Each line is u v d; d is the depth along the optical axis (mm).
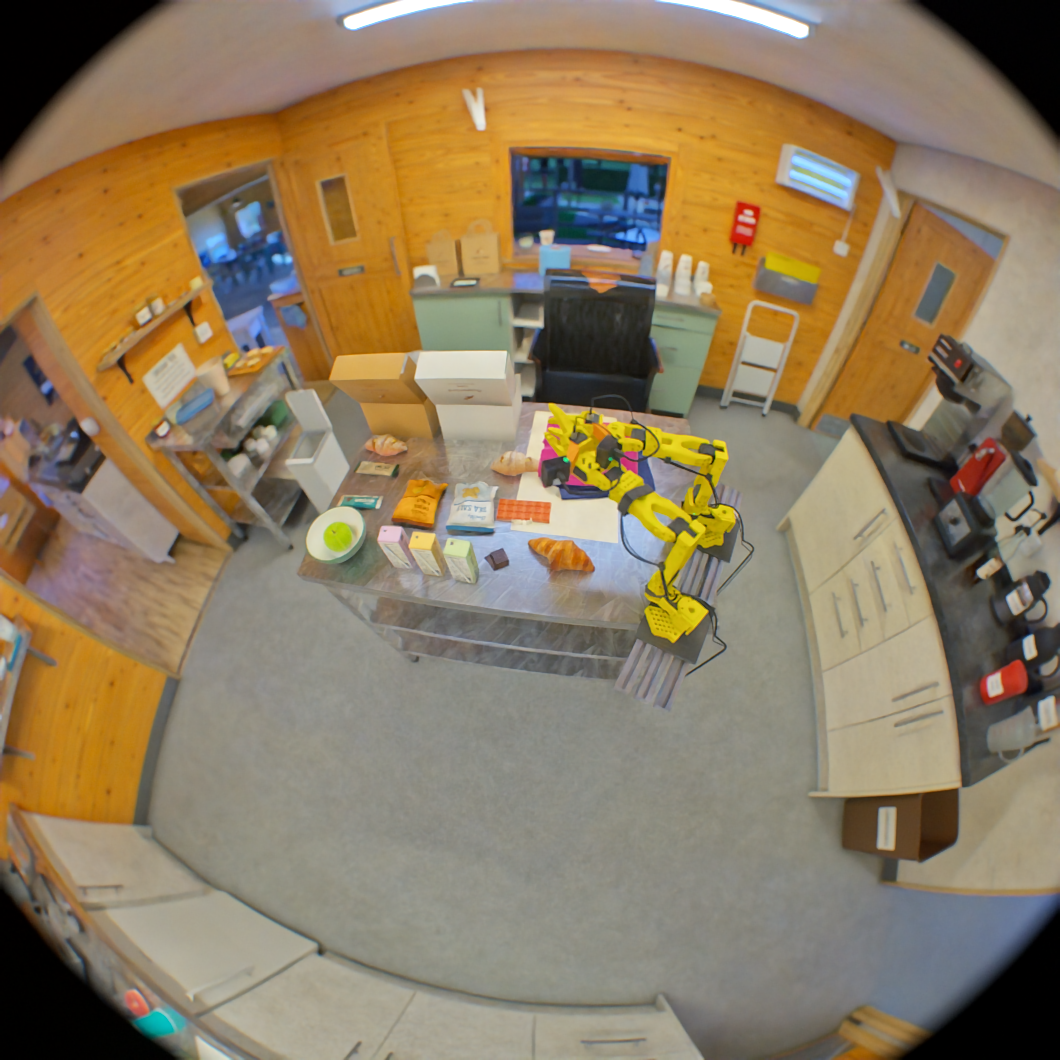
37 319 428
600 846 1104
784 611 1666
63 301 493
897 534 989
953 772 484
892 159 825
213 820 986
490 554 836
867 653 1056
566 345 1831
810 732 1296
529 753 1340
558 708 1451
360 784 1224
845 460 1336
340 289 2098
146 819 857
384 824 1131
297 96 902
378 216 1671
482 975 738
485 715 1432
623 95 1075
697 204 1548
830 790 1000
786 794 1145
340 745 1315
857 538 1230
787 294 1815
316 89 904
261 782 1158
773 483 2173
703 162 1321
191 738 1208
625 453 952
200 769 1124
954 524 771
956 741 522
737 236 1615
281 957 522
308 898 866
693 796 1200
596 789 1247
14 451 977
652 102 1081
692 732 1364
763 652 1550
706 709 1418
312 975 492
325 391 2811
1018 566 652
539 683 1515
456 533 881
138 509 1488
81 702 719
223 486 1503
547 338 1787
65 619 713
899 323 1559
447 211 1771
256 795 1116
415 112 1202
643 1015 515
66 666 682
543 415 1129
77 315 590
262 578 1780
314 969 530
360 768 1265
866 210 1186
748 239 1609
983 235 812
